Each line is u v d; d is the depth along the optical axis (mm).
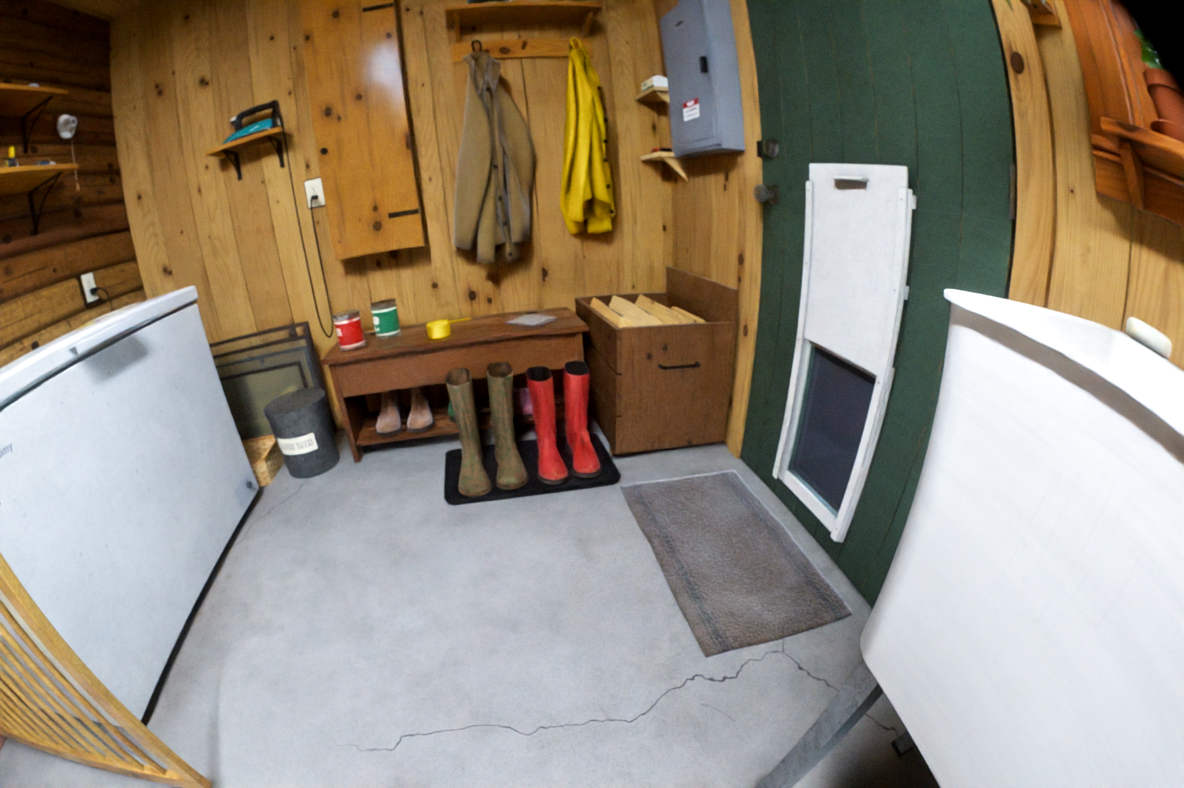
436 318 1975
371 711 912
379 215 1606
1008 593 173
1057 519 135
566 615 1107
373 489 1695
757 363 1389
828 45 611
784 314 1185
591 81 1374
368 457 1916
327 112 1363
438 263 1850
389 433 1843
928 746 231
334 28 1172
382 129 1428
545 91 1491
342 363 1671
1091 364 98
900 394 792
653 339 1464
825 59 646
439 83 1446
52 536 677
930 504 249
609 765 762
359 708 919
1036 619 147
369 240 1653
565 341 1701
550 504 1510
